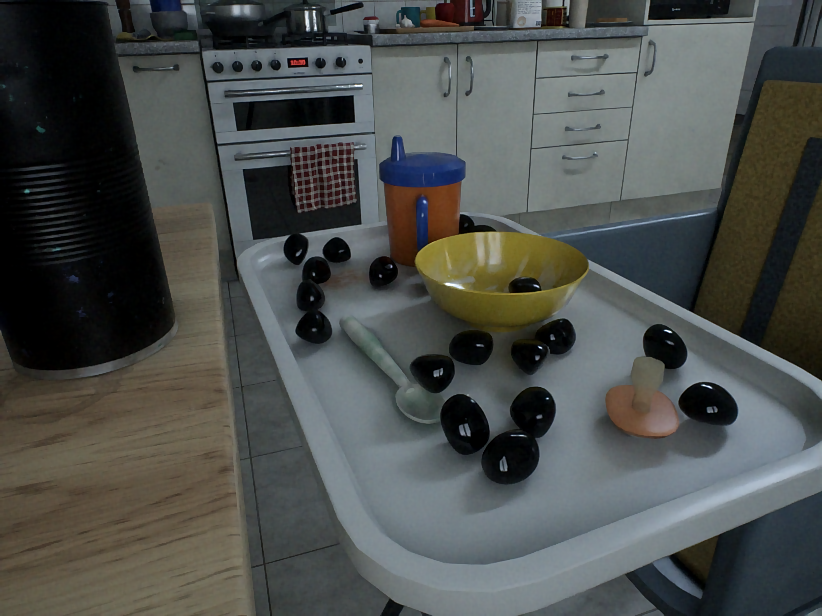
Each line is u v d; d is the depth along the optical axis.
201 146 2.129
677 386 0.351
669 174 2.839
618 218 2.930
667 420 0.300
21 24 0.275
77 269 0.325
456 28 2.256
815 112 0.597
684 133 2.771
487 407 0.337
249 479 1.351
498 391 0.351
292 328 0.431
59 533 0.241
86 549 0.233
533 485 0.279
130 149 0.339
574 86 2.496
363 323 0.436
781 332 0.645
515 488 0.278
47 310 0.328
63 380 0.347
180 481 0.267
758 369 0.354
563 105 2.516
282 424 1.535
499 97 2.410
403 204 0.507
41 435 0.300
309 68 2.115
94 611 0.208
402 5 2.688
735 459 0.292
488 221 0.621
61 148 0.301
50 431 0.303
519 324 0.391
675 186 2.880
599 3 2.730
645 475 0.283
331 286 0.500
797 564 0.394
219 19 2.247
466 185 2.523
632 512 0.262
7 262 0.316
